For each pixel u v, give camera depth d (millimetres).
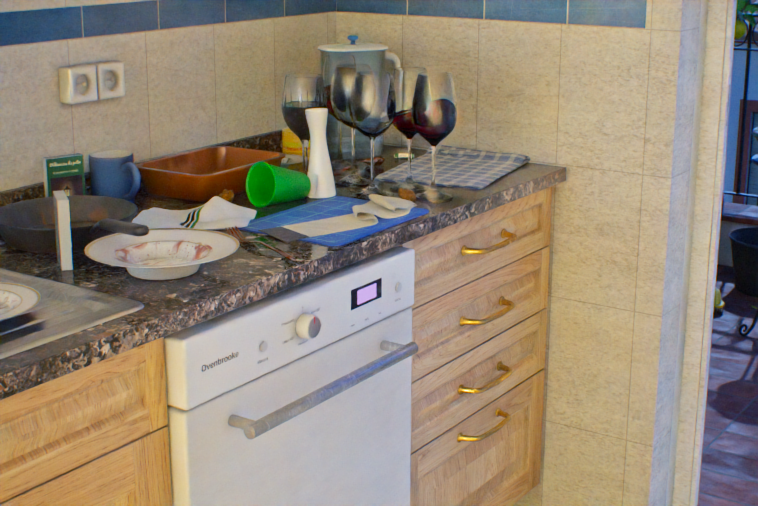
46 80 2197
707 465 3274
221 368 1751
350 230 2073
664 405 2694
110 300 1690
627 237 2597
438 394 2372
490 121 2723
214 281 1789
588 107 2582
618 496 2748
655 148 2518
